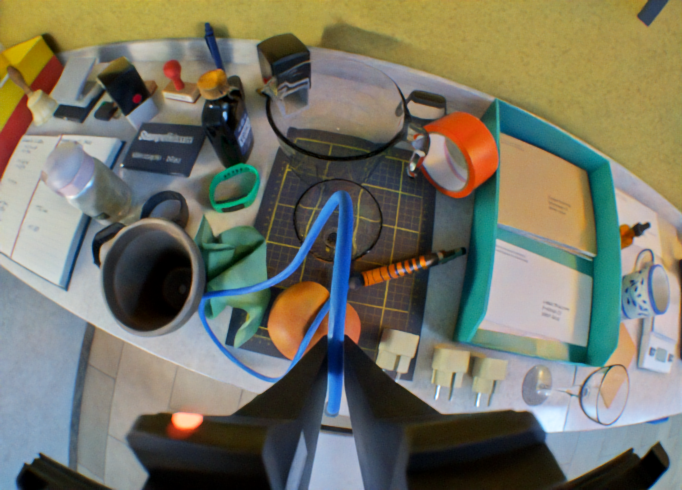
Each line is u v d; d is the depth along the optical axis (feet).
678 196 1.138
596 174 1.286
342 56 1.305
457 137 0.983
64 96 1.235
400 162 1.312
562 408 1.021
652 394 1.006
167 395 3.575
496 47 1.019
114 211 1.105
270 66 1.034
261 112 1.372
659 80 0.649
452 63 1.201
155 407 3.506
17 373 2.123
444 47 1.129
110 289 0.826
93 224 1.182
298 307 0.888
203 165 1.281
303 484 0.232
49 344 2.756
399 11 1.018
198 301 0.850
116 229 1.111
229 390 3.664
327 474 0.965
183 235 0.851
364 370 0.291
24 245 1.068
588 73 0.890
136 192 1.234
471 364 1.085
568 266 1.206
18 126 1.257
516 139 1.345
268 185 1.253
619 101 0.910
